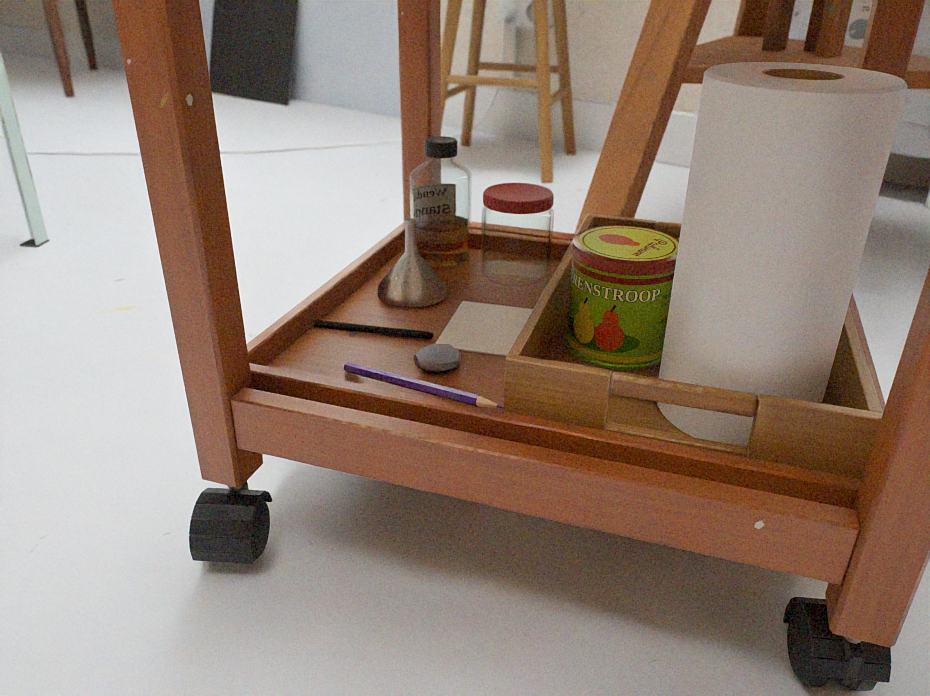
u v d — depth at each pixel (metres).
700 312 0.476
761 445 0.471
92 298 1.034
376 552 0.604
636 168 0.987
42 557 0.595
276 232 1.279
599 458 0.493
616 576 0.582
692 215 0.468
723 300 0.461
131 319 0.977
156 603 0.554
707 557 0.601
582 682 0.498
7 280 1.087
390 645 0.523
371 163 1.694
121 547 0.606
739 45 1.166
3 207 1.391
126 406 0.792
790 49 1.125
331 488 0.675
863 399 0.464
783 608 0.555
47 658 0.510
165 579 0.576
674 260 0.562
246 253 1.190
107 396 0.809
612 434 0.491
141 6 0.415
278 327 0.621
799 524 0.428
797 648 0.495
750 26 1.282
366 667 0.507
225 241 0.500
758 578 0.581
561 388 0.498
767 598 0.563
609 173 1.031
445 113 2.042
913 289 1.084
